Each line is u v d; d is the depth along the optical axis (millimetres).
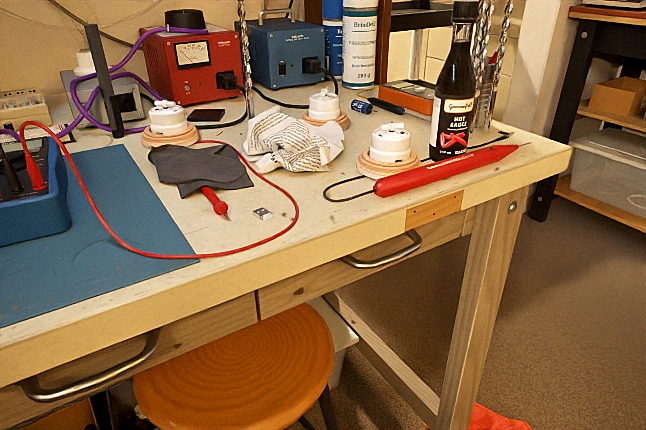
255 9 1008
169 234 427
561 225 1946
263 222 449
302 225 444
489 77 641
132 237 423
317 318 727
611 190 1902
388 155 522
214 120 714
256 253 403
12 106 681
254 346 679
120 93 684
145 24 903
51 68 850
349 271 580
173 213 466
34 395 379
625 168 2050
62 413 1056
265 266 408
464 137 543
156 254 393
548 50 1630
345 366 1294
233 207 476
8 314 334
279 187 508
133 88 689
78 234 428
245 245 414
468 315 755
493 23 1885
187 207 476
